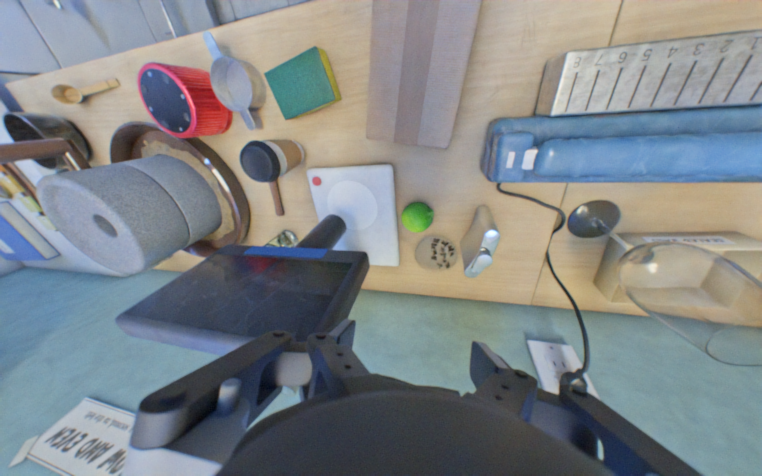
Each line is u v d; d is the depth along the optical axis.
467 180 0.383
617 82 0.240
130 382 0.419
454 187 0.394
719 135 0.212
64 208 0.390
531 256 0.422
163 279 0.712
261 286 0.197
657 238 0.339
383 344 0.435
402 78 0.247
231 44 0.367
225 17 1.092
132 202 0.371
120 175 0.381
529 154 0.258
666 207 0.335
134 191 0.379
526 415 0.071
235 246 0.271
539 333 0.422
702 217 0.330
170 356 0.460
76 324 0.571
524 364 0.376
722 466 0.257
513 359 0.385
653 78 0.233
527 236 0.406
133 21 0.758
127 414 0.368
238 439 0.055
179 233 0.439
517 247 0.420
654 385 0.332
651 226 0.351
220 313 0.173
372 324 0.479
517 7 0.272
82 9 0.651
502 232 0.413
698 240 0.322
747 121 0.231
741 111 0.230
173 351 0.470
